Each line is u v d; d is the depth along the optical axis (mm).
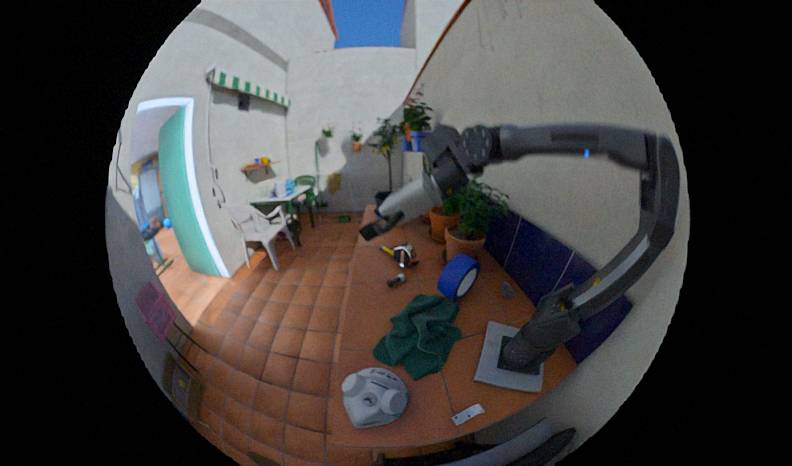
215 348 566
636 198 89
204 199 1011
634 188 91
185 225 958
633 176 90
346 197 3229
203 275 1207
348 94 2467
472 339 289
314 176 2993
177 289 801
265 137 1998
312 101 2426
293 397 524
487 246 605
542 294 320
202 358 404
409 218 296
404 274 498
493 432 251
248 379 503
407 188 304
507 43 302
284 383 593
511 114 414
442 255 558
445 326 299
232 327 820
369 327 326
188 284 969
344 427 124
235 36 567
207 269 1209
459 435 106
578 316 119
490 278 466
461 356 255
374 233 319
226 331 758
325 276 1620
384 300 402
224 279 1279
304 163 2869
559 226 295
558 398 127
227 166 1317
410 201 281
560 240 285
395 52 2197
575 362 147
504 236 504
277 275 1535
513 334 268
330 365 799
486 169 607
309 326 1058
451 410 155
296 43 1946
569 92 188
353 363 244
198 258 1134
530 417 163
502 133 178
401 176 3175
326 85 2339
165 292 380
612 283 81
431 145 282
